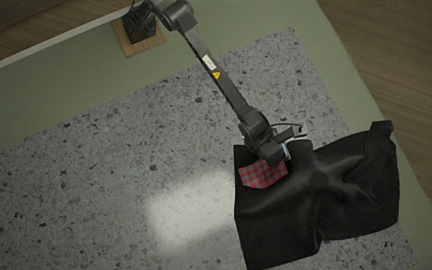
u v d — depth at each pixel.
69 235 2.019
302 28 2.279
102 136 2.128
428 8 3.176
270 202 2.020
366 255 2.023
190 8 1.712
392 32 3.122
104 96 2.176
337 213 2.029
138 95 2.178
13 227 2.020
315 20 2.291
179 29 1.739
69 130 2.132
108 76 2.200
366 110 2.185
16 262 1.984
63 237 2.016
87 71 2.204
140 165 2.100
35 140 2.117
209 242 2.025
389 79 3.038
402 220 2.064
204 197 2.072
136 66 2.214
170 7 1.705
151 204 2.060
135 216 2.045
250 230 2.037
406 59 3.076
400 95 3.013
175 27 1.712
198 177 2.092
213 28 2.269
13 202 2.047
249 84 2.201
